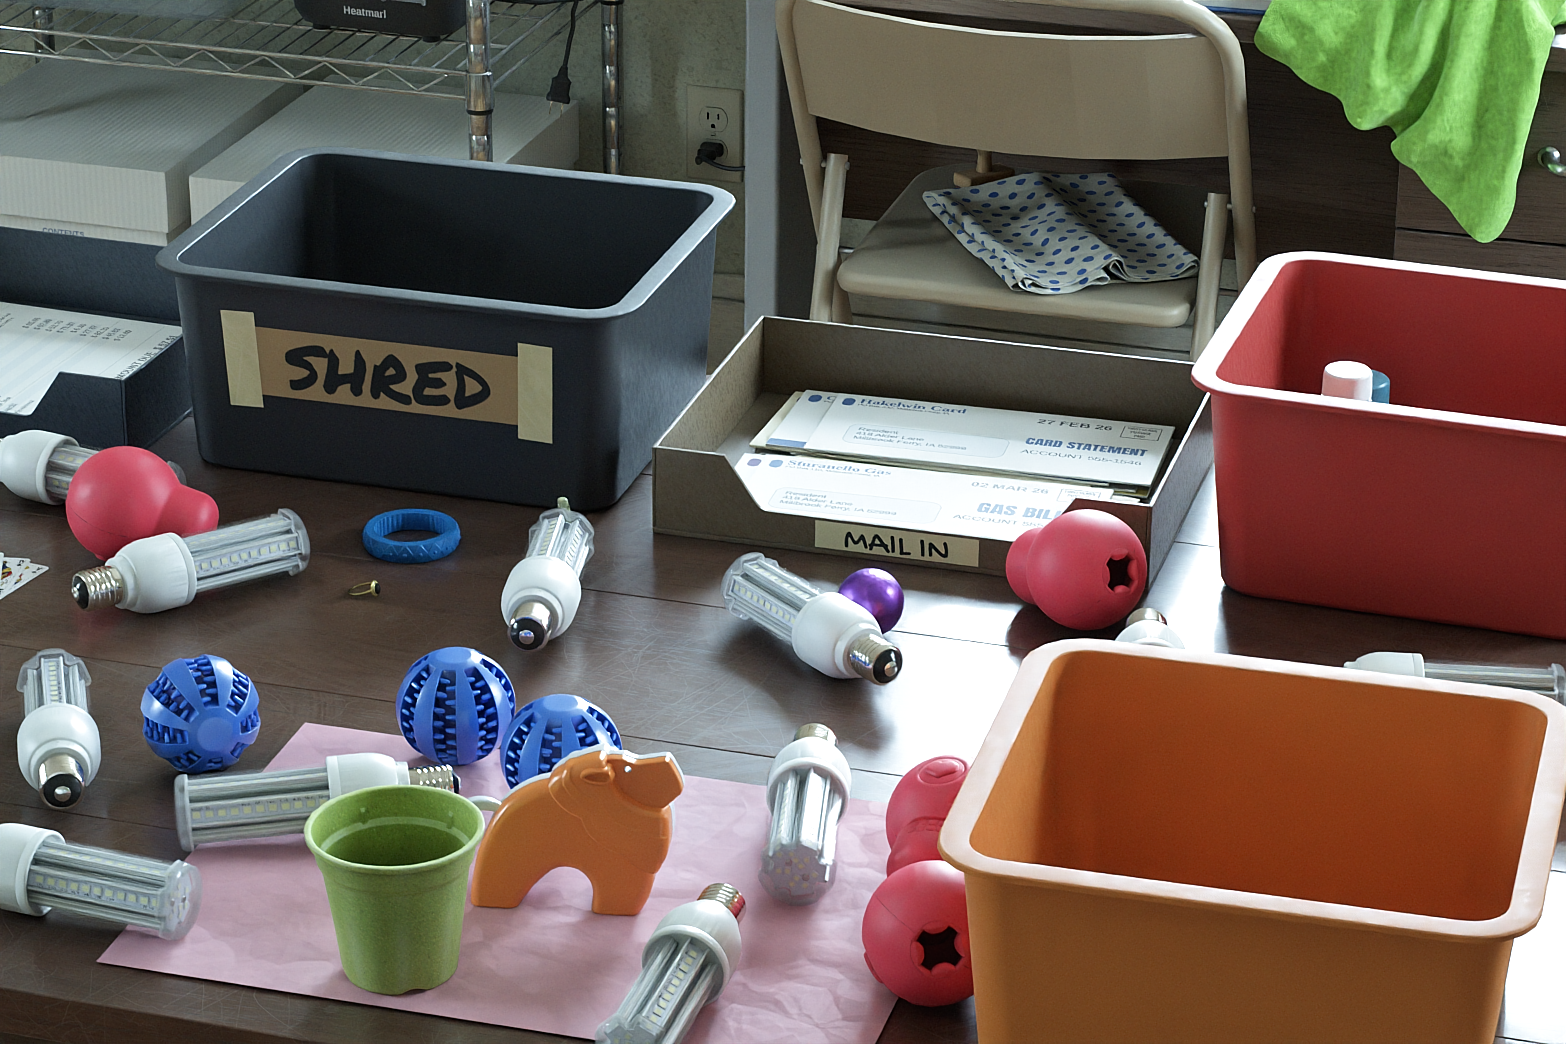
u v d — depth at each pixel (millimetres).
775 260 4383
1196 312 3989
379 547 2631
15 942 2175
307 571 2619
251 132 4548
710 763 2375
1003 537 2635
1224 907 1918
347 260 2954
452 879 2098
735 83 4682
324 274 2957
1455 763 2140
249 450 2758
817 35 3923
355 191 2933
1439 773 2144
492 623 2549
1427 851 2160
